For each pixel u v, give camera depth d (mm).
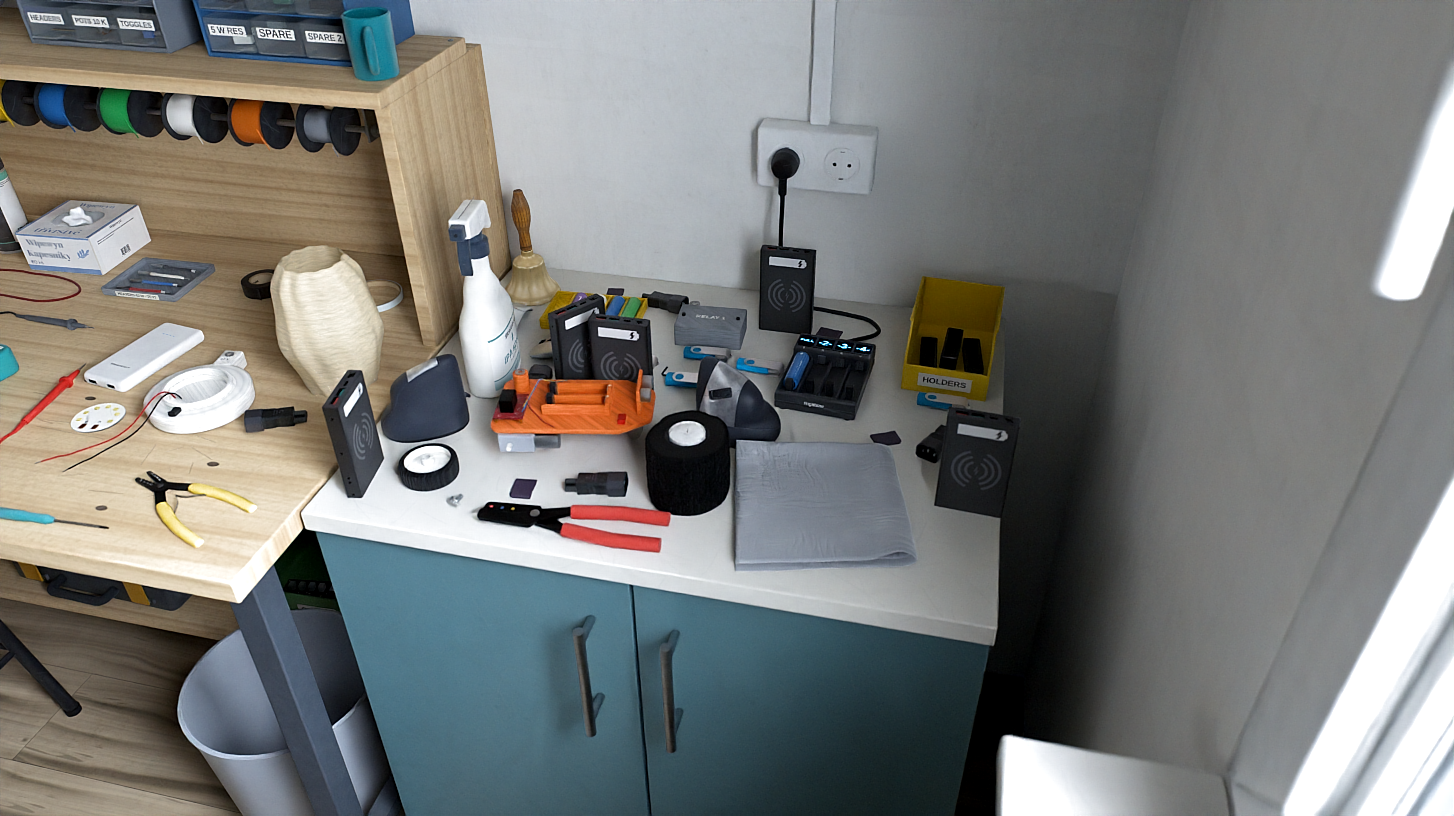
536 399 1183
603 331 1196
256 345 1377
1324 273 642
